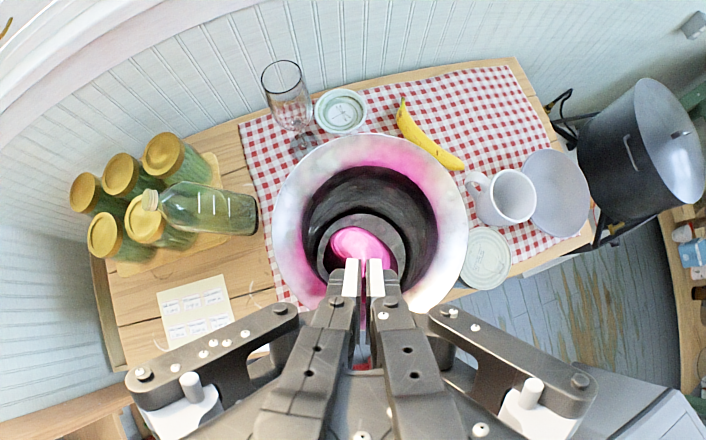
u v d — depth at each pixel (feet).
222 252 1.770
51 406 1.717
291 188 0.808
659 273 4.004
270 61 1.605
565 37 1.875
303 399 0.184
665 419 1.618
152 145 1.400
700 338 3.049
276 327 0.302
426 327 0.324
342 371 0.251
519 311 4.024
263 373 0.320
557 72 2.457
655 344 3.786
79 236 2.839
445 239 0.805
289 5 1.248
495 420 0.185
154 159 1.387
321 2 1.283
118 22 0.830
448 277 0.761
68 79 1.012
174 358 0.244
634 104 1.537
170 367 0.232
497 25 1.690
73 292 2.655
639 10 1.442
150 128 1.759
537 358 0.236
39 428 1.107
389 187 1.277
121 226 1.371
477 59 2.075
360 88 1.924
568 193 1.727
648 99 1.525
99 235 1.328
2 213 1.666
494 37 1.822
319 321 0.312
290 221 0.813
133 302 1.728
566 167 1.703
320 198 0.950
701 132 3.183
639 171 1.624
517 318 4.009
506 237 1.742
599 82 2.807
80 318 2.648
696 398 2.560
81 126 1.410
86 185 1.380
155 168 1.378
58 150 1.475
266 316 0.318
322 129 1.874
